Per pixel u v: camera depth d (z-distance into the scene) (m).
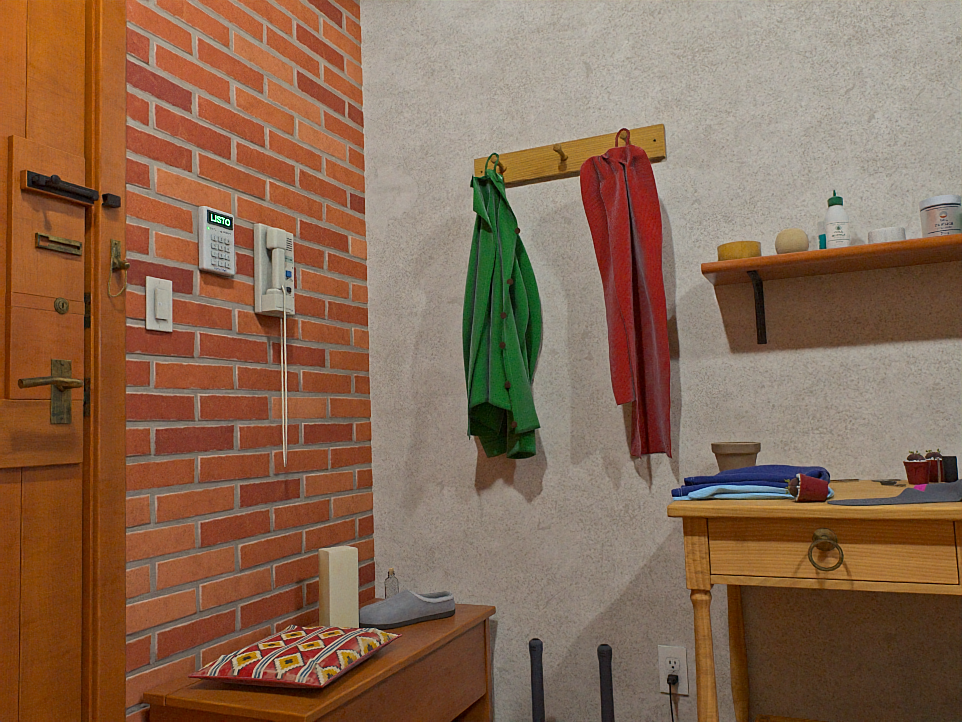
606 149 2.147
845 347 1.890
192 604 1.715
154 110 1.715
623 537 2.081
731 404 1.990
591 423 2.136
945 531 1.323
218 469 1.814
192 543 1.730
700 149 2.062
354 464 2.325
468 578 2.257
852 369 1.881
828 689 1.859
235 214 1.932
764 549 1.438
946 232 1.688
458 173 2.352
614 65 2.173
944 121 1.834
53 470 1.451
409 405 2.371
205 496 1.773
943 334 1.808
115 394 1.550
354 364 2.364
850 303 1.892
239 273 1.928
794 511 1.397
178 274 1.747
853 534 1.380
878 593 1.829
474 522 2.260
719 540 1.471
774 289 1.965
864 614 1.838
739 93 2.030
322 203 2.272
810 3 1.972
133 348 1.618
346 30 2.449
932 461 1.729
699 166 2.060
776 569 1.427
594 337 2.148
